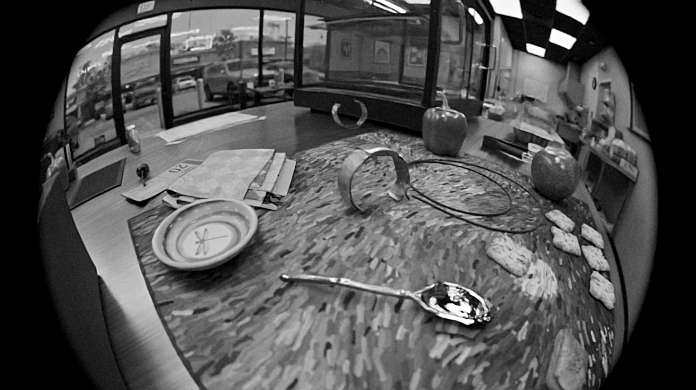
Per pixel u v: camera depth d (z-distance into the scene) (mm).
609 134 1735
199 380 99
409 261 198
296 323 144
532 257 192
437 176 351
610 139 1697
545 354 108
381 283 177
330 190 295
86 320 71
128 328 112
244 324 139
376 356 127
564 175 266
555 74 5122
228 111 4115
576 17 1369
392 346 133
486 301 153
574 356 80
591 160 2441
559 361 84
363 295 167
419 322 148
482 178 360
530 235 231
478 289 170
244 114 732
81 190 270
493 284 173
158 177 317
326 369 119
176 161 378
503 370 109
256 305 153
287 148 428
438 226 242
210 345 121
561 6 1405
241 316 144
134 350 100
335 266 191
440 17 397
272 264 188
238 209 218
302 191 290
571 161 261
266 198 264
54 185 74
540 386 85
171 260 156
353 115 641
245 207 213
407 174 265
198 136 517
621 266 1201
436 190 311
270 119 647
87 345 54
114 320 112
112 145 2549
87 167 383
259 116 691
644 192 922
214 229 205
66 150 277
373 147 234
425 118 421
